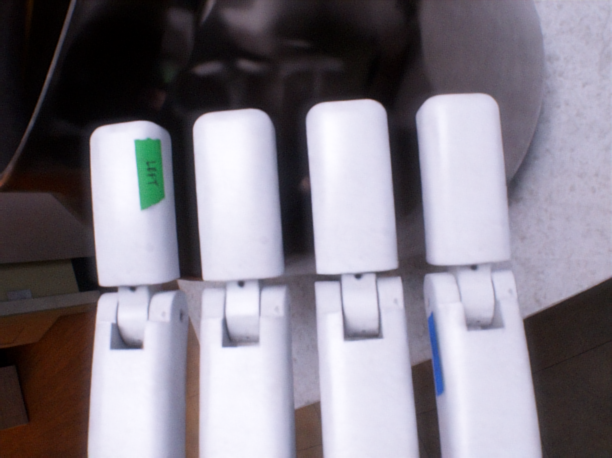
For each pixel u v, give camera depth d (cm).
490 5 16.5
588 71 26.5
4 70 20.2
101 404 7.3
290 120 13.1
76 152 12.7
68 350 251.4
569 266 27.9
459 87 15.9
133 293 8.1
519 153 23.6
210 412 7.1
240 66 12.3
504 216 7.6
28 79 21.7
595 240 26.8
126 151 7.9
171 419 7.4
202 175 7.9
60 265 214.1
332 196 7.7
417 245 24.5
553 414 94.9
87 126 12.1
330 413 7.0
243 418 7.0
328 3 12.0
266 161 7.9
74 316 242.7
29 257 185.6
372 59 12.7
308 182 14.3
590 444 89.2
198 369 173.2
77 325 240.8
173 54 11.9
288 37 12.2
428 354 34.3
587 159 27.0
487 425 6.7
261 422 7.0
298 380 42.5
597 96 26.3
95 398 7.3
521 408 6.7
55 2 23.4
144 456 6.9
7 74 20.3
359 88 13.0
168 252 8.2
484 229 7.6
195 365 174.3
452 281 7.9
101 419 7.2
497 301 7.6
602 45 25.8
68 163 13.1
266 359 7.4
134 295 8.1
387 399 7.0
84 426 245.7
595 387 89.2
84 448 249.0
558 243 28.3
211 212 7.8
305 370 41.9
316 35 12.2
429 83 14.5
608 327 87.8
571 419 92.2
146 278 7.9
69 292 210.8
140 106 12.5
